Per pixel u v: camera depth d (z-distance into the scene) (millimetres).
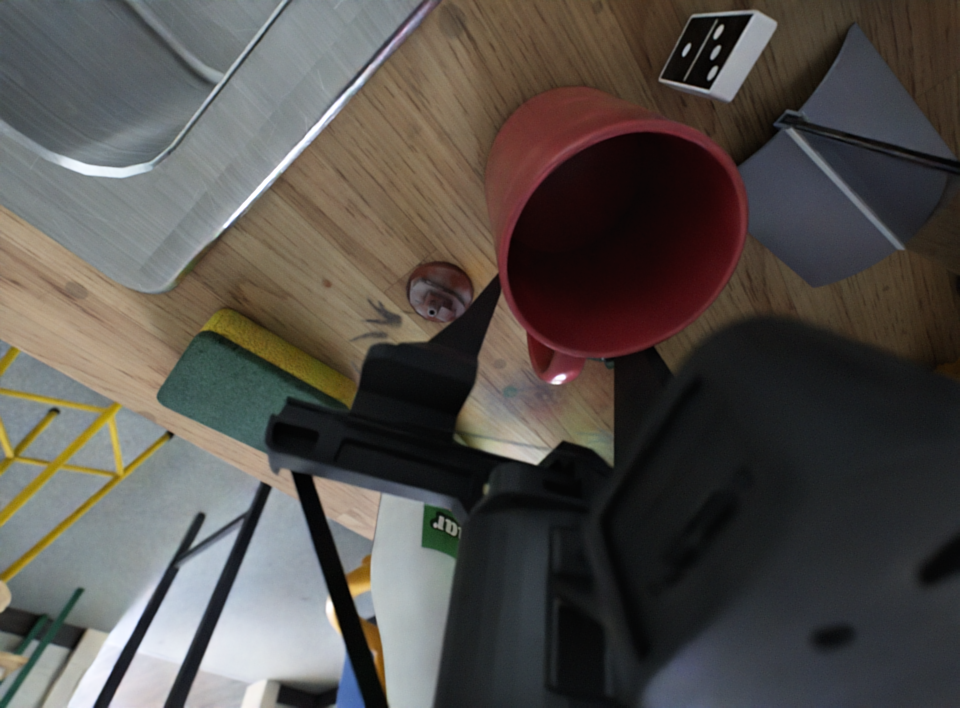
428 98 197
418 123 203
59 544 1905
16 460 1266
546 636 87
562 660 83
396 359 108
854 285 267
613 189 221
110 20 280
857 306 276
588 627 88
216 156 205
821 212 222
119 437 1542
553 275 216
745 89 201
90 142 221
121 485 1694
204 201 216
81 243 224
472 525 115
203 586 2174
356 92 194
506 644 90
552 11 181
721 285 150
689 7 182
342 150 208
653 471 59
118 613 2295
